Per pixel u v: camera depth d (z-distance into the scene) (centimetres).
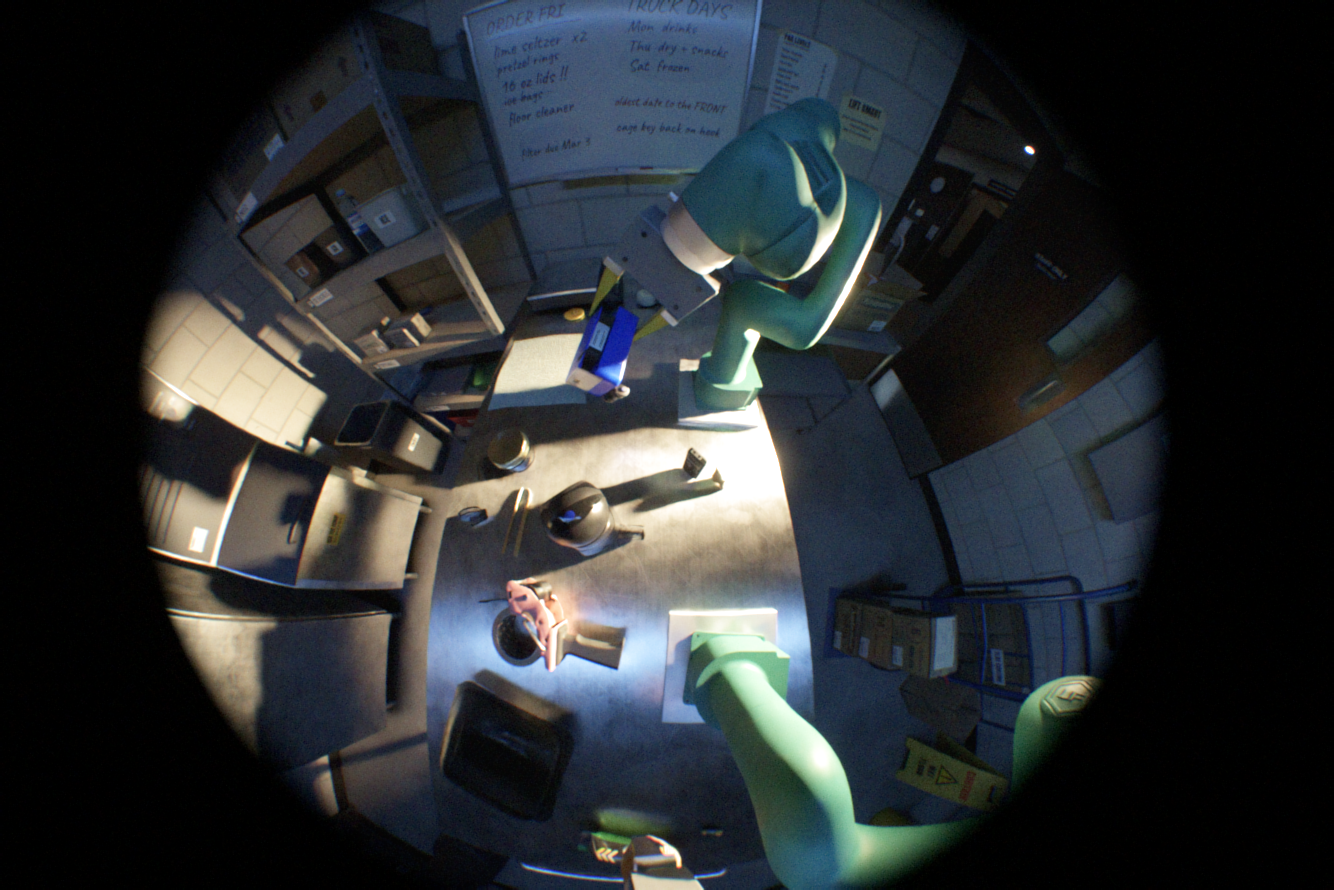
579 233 80.8
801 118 10.5
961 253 211.7
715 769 19.7
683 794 17.3
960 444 94.9
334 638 42.1
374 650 57.9
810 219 12.5
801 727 10.9
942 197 162.7
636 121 46.2
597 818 14.0
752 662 23.9
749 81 33.3
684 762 20.8
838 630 88.4
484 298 60.4
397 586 81.7
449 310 85.9
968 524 89.5
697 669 25.2
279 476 38.9
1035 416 49.1
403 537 93.3
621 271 23.3
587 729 23.7
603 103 40.5
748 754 10.3
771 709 14.1
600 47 25.6
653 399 56.5
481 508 42.4
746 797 16.1
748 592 35.9
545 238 80.6
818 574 108.3
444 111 30.5
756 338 39.1
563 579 36.8
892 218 62.8
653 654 30.9
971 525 87.2
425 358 75.6
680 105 41.9
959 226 177.3
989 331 70.1
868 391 177.7
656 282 22.7
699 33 22.4
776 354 121.8
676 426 52.9
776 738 10.4
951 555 97.2
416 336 71.6
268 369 50.9
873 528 119.0
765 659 24.0
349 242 35.4
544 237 80.1
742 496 44.9
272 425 55.3
